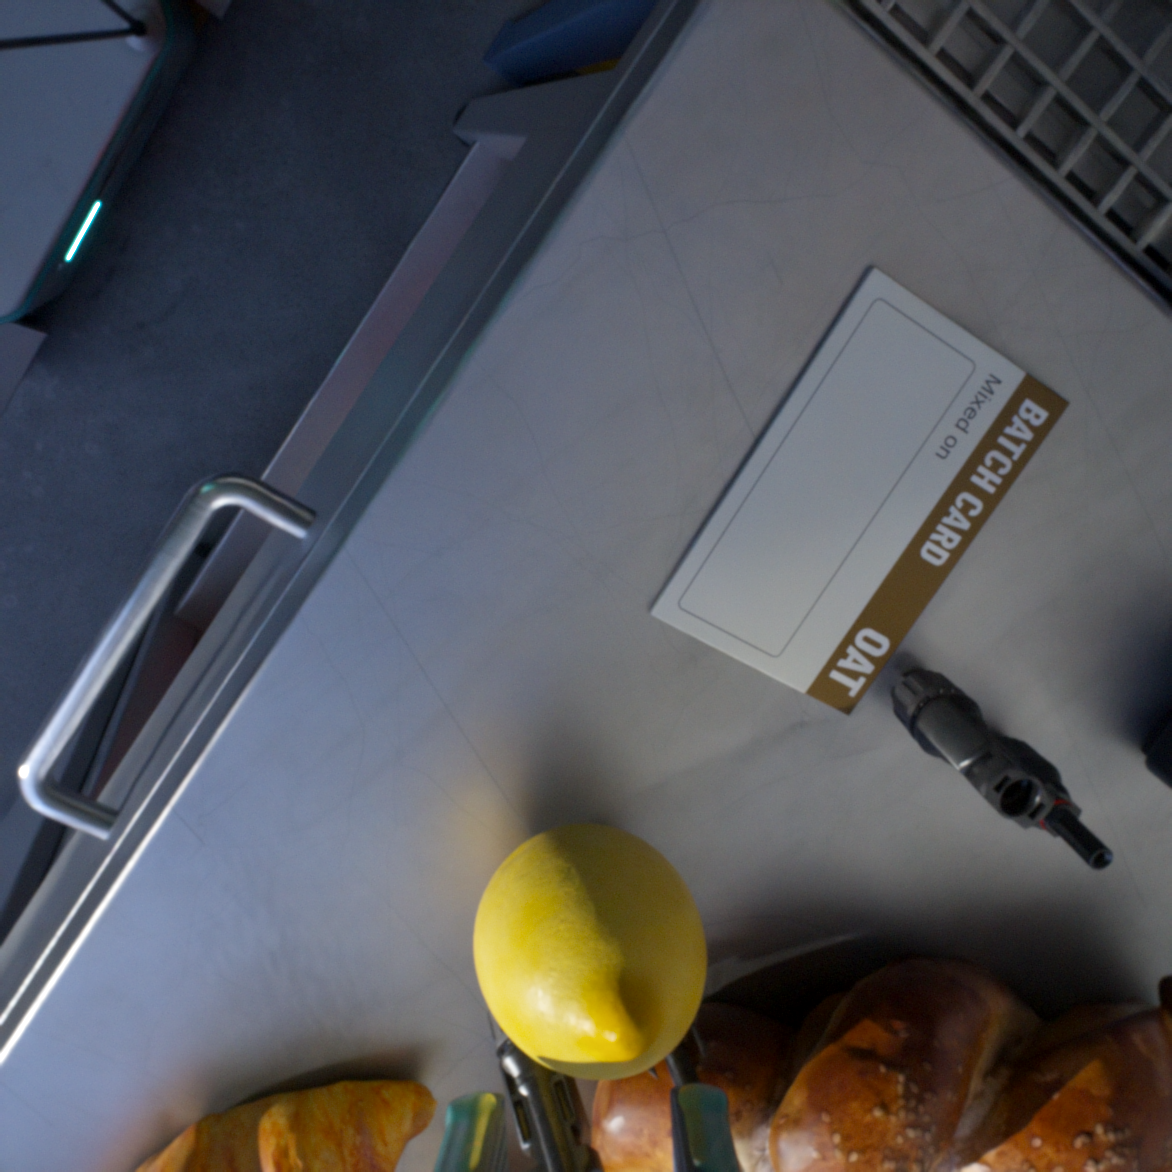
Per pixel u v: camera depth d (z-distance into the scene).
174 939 0.318
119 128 0.836
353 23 1.028
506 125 0.693
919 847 0.357
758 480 0.300
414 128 1.068
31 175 0.826
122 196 1.042
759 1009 0.368
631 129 0.265
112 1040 0.326
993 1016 0.346
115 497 1.136
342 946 0.329
